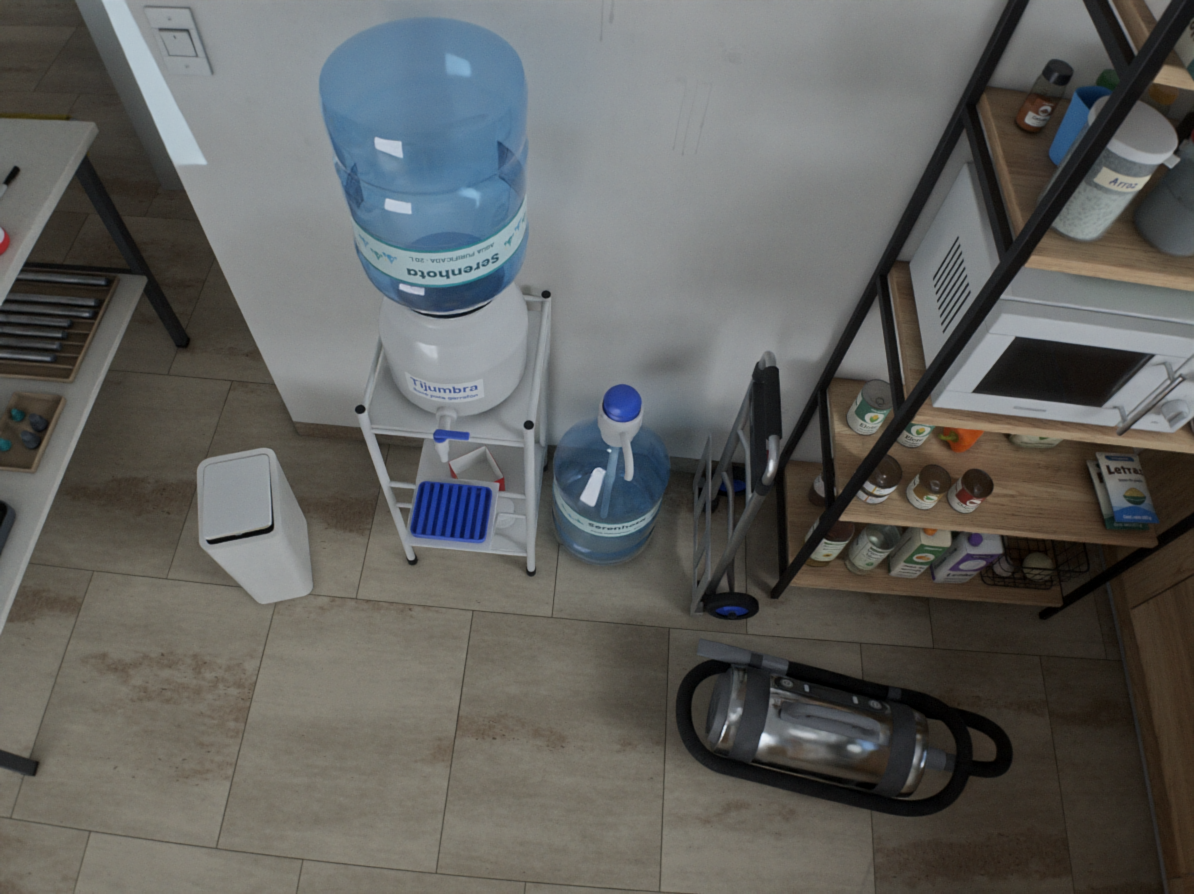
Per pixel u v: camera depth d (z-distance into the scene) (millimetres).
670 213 1442
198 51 1194
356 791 1803
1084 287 1147
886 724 1696
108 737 1814
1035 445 1763
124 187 2640
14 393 1849
